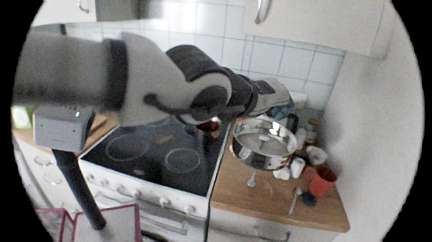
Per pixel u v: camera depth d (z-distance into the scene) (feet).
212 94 0.560
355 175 1.955
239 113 0.821
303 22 1.776
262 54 2.975
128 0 2.728
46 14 2.328
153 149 2.661
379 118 1.727
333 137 2.688
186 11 2.906
